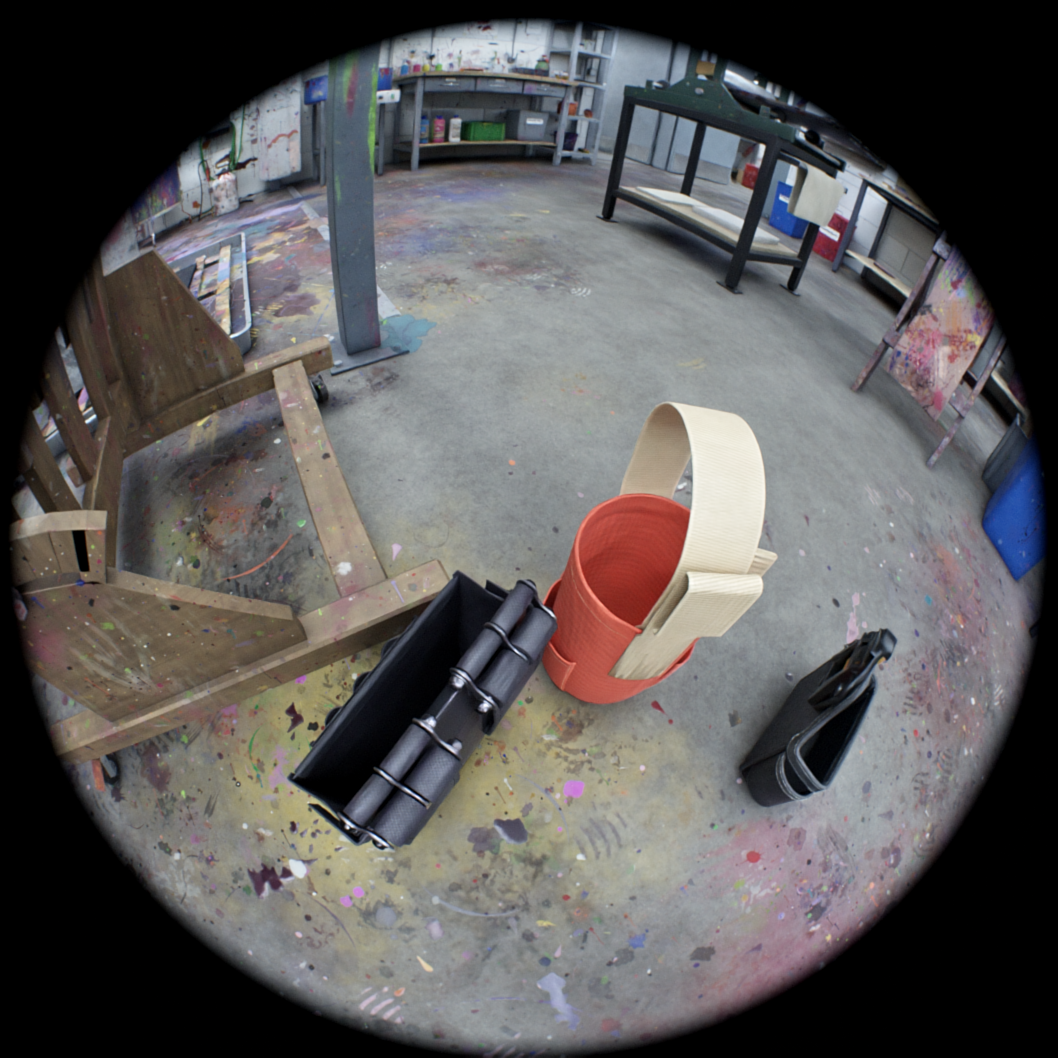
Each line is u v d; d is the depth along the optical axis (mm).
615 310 1182
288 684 533
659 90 1132
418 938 369
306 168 2324
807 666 621
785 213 2576
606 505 422
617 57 3013
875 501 872
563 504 751
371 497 720
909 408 1225
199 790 421
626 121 1357
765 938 371
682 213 1478
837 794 497
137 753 420
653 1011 314
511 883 427
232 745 469
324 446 622
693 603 273
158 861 337
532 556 689
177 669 356
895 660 635
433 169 2443
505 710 349
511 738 534
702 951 369
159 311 505
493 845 454
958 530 880
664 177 3330
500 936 383
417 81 1801
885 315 1967
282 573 624
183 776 425
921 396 999
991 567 822
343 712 324
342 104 466
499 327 1054
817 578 722
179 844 366
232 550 633
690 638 348
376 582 510
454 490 745
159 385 601
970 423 1371
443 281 1198
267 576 617
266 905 353
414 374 914
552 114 2647
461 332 1027
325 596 613
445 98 2330
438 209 1706
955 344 863
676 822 482
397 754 249
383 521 696
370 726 381
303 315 1052
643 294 1283
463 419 844
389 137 2451
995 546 872
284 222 1649
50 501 259
